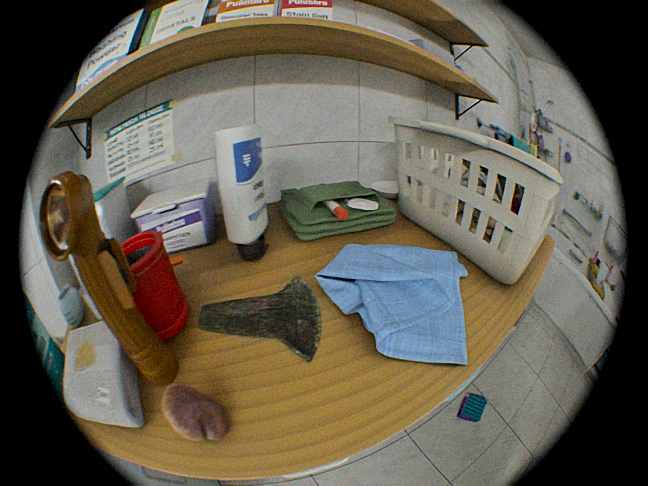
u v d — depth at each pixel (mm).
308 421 140
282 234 392
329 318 239
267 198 513
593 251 628
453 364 174
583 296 548
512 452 263
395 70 451
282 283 287
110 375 94
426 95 527
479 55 474
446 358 176
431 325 218
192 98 320
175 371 157
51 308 116
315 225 365
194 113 342
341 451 114
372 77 446
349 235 387
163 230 313
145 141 311
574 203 862
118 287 101
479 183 368
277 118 428
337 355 199
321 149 506
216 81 323
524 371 732
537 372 661
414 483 396
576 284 650
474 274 290
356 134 520
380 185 589
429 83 504
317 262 324
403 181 407
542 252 332
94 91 83
